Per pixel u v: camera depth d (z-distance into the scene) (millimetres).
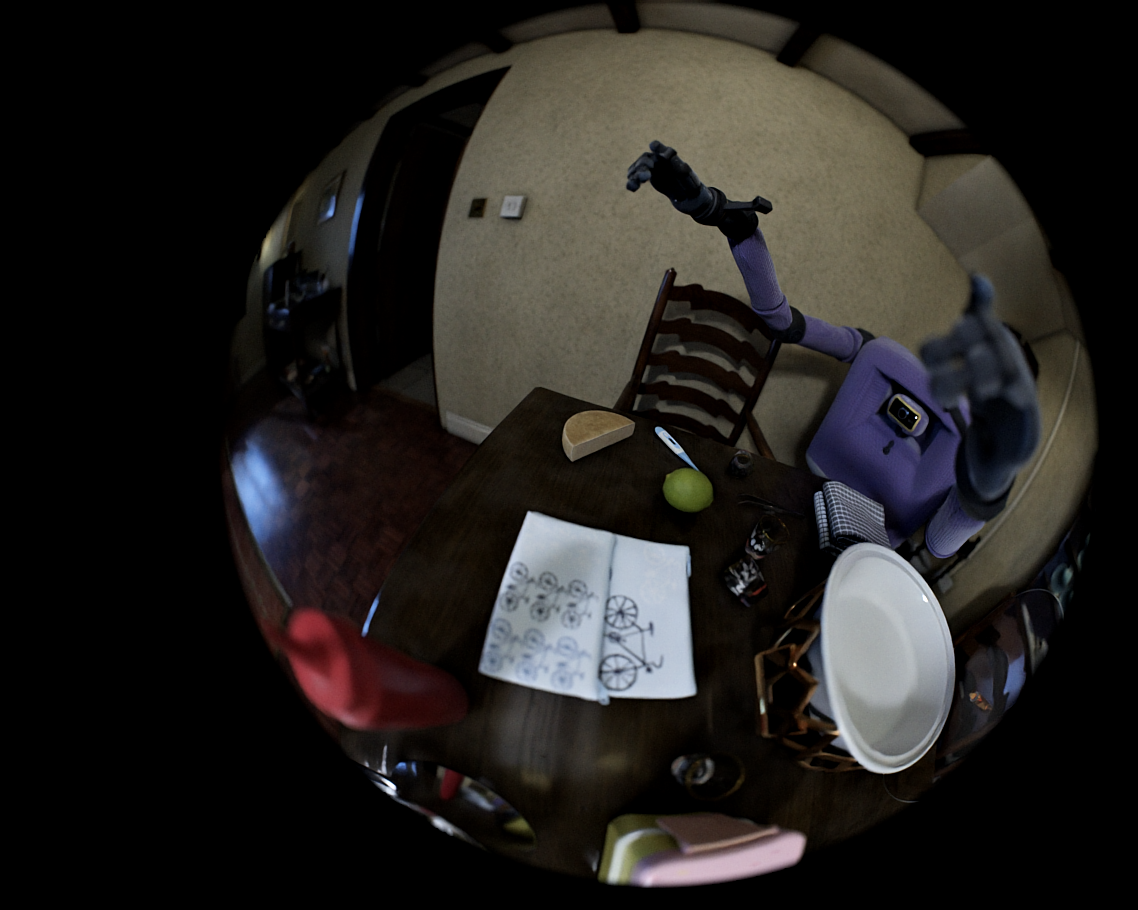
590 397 1109
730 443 965
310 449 646
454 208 627
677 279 824
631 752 126
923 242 527
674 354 836
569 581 238
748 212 312
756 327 794
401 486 896
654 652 208
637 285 846
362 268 728
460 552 223
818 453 697
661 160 208
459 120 616
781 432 1121
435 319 919
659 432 506
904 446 477
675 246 759
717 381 885
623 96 391
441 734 74
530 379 1079
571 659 175
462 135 913
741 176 582
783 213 639
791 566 354
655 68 285
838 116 301
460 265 785
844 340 573
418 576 179
